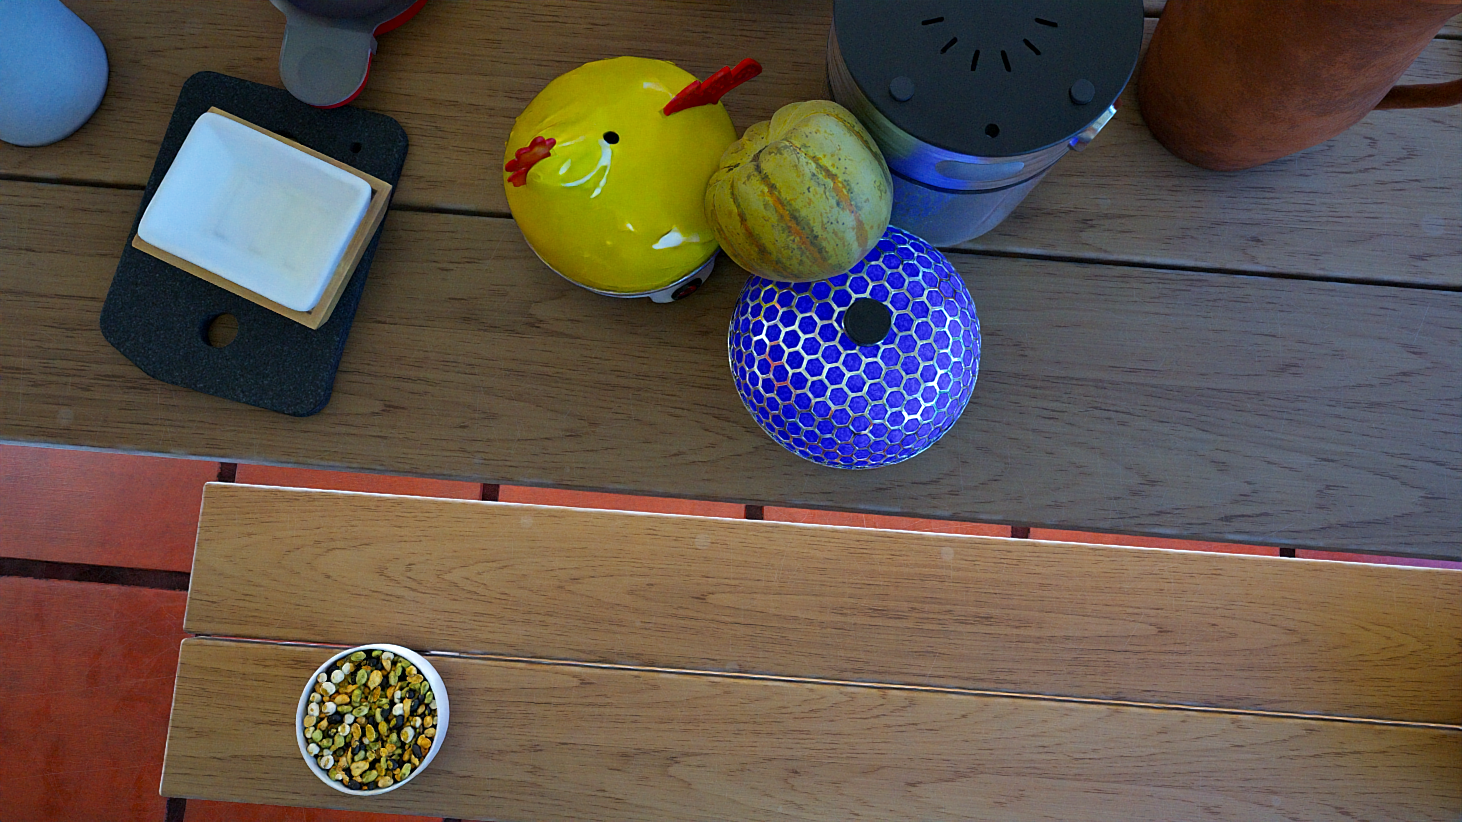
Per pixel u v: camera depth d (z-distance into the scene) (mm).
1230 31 546
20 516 1389
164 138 655
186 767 906
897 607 926
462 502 941
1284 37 523
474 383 642
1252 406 639
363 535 936
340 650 923
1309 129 571
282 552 934
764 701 913
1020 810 899
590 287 594
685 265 577
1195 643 920
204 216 622
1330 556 1377
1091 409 639
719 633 922
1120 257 654
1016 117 499
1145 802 900
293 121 656
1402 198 659
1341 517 628
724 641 921
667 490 632
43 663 1360
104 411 640
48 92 627
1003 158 505
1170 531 628
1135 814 898
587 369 643
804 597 927
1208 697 913
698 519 938
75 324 649
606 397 641
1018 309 648
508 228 657
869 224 515
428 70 674
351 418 639
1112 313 648
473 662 920
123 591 1374
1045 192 660
